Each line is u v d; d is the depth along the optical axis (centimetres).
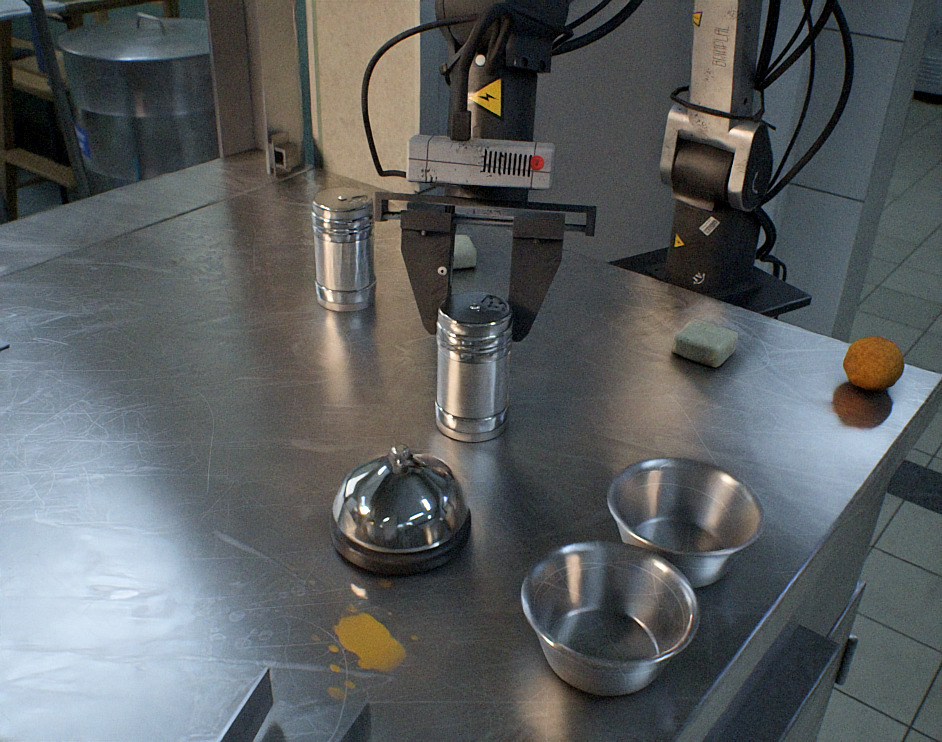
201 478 64.7
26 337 79.4
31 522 60.5
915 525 204.9
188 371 75.8
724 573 57.4
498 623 54.6
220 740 43.6
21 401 71.6
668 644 51.9
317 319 83.5
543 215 67.1
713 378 77.5
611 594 55.1
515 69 64.5
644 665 47.3
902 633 179.1
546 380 76.4
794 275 207.3
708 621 55.3
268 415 71.1
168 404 71.9
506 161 61.1
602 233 219.4
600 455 68.3
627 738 48.4
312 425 70.2
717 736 62.2
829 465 68.2
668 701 50.5
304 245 96.1
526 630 54.3
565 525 61.9
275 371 76.2
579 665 48.5
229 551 58.9
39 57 264.9
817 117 191.3
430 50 100.4
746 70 90.3
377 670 51.5
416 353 79.3
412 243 68.2
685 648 53.5
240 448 67.6
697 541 60.6
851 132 188.5
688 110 95.3
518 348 80.5
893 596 186.9
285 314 84.1
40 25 192.4
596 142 211.1
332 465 66.3
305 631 53.7
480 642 53.4
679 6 188.3
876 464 68.5
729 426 71.9
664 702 50.4
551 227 66.5
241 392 73.6
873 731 160.3
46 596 55.2
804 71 185.0
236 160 115.5
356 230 81.2
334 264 82.6
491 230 100.7
